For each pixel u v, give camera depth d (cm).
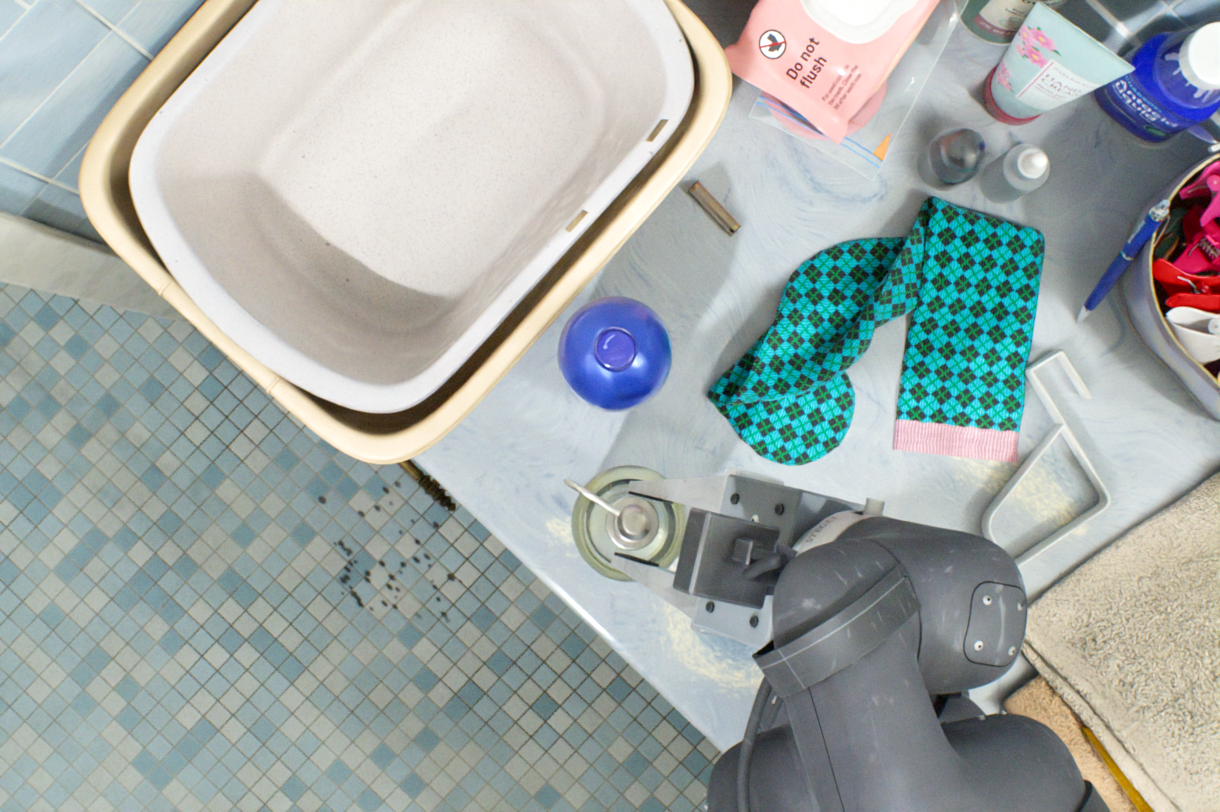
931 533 80.0
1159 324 113.2
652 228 122.3
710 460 121.9
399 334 118.4
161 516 201.5
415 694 201.0
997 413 121.2
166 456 201.7
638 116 113.1
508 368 109.9
